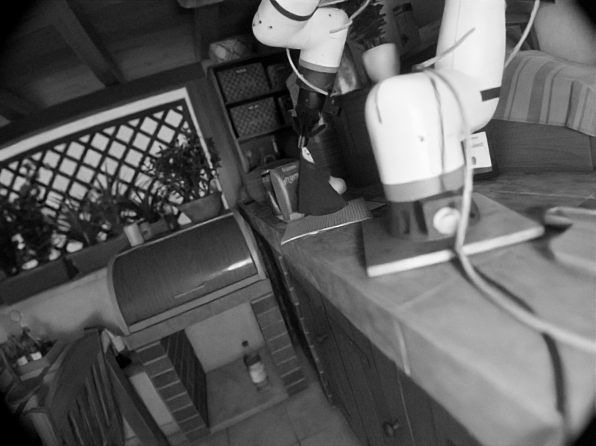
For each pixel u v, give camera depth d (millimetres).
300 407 1509
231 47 1720
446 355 267
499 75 502
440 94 427
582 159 547
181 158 1467
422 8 1117
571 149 562
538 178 614
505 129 692
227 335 1981
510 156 706
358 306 447
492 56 477
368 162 1117
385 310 360
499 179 698
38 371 972
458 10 467
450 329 285
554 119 565
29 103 1715
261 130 1836
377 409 736
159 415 1521
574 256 291
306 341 1390
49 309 1622
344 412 1263
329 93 767
